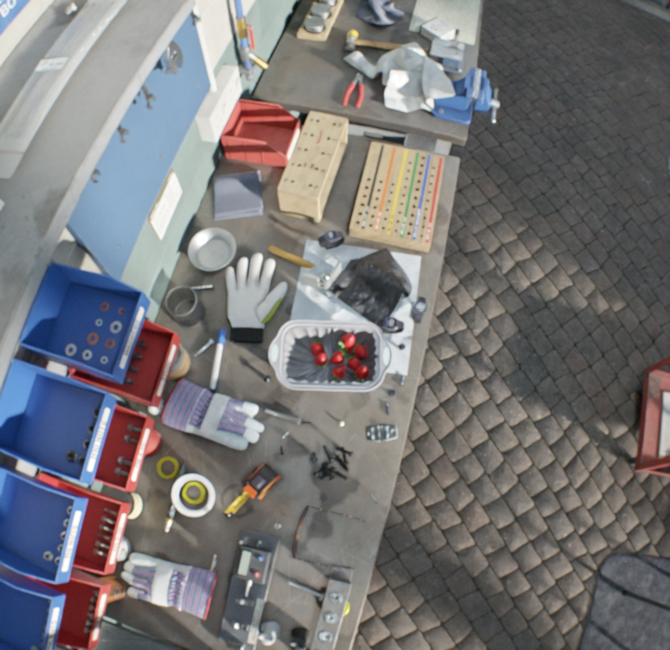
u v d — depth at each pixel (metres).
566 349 2.326
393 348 1.388
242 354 1.384
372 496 1.266
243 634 1.143
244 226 1.503
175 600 1.143
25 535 0.762
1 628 0.703
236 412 1.294
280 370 1.289
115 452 1.014
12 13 0.548
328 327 1.325
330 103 1.652
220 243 1.475
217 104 1.321
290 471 1.289
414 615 1.967
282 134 1.605
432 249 1.479
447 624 1.950
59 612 0.717
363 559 1.220
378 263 1.432
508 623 1.941
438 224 1.505
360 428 1.323
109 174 0.936
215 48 1.287
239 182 1.526
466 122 1.617
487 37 2.991
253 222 1.507
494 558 2.037
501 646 1.908
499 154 2.669
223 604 1.180
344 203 1.526
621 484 2.121
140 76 0.566
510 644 1.909
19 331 0.474
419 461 2.175
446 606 1.976
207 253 1.465
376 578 2.021
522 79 2.873
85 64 0.565
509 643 1.911
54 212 0.493
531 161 2.660
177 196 1.347
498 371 2.297
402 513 2.107
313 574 1.208
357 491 1.273
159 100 1.035
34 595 0.729
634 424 2.210
